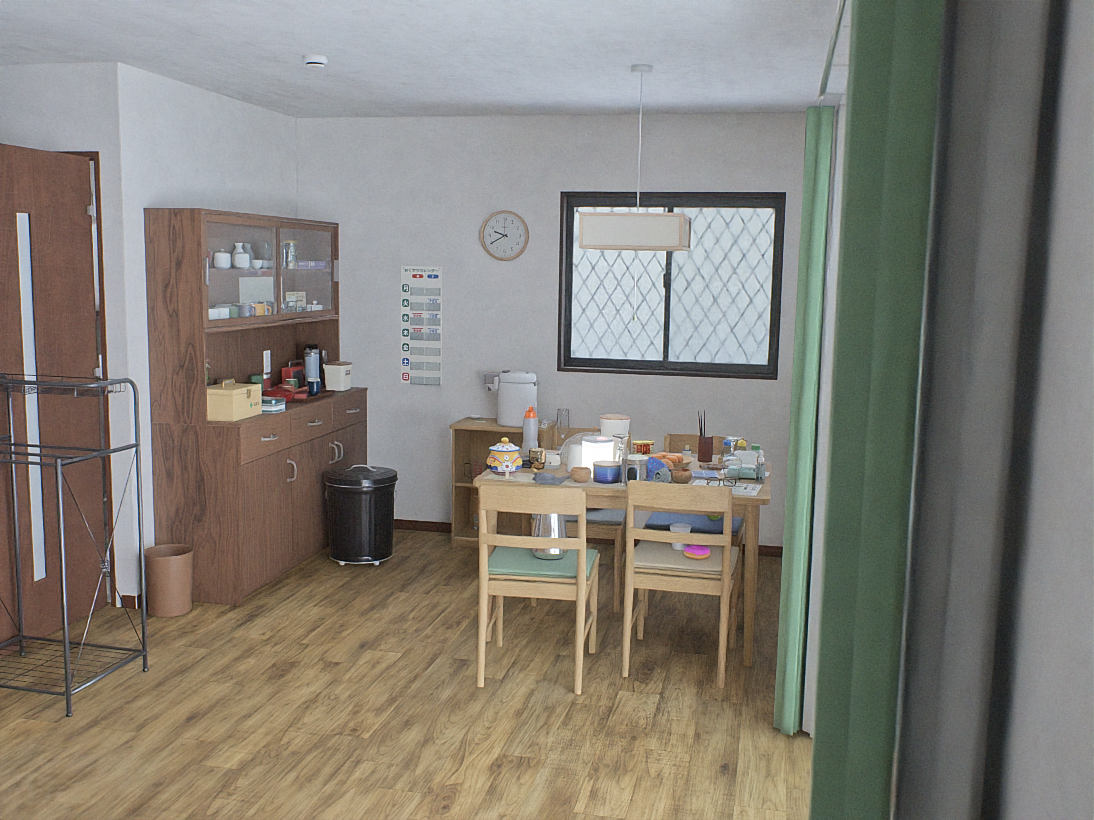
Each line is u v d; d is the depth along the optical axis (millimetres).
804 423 3424
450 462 6173
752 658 4304
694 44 3905
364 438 6170
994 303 1041
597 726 3641
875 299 1075
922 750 1132
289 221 5492
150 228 4691
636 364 5981
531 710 3762
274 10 3494
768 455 5776
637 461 4182
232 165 5426
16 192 4103
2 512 4108
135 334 4671
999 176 1023
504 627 4618
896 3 1038
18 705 3725
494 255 5913
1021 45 1002
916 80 1025
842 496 1116
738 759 3415
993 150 1023
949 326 1070
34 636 4168
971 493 1066
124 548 4752
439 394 6134
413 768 3314
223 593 4847
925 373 1137
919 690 1127
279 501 5134
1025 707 1032
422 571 5435
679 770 3333
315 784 3201
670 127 5664
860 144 1071
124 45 4114
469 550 5850
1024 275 1050
